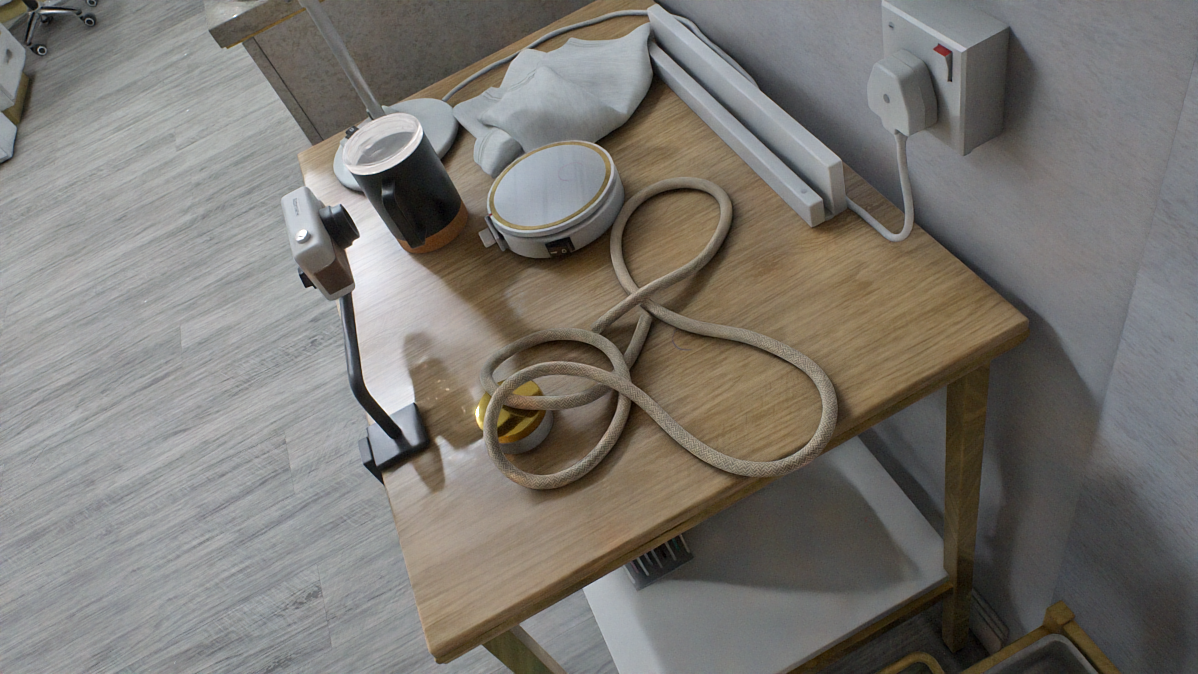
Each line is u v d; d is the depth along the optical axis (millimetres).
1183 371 514
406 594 1521
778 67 872
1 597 1813
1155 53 426
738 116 869
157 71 3412
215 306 2260
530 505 665
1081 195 533
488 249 881
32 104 3588
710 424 663
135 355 2227
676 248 799
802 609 1041
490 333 801
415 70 1243
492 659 1394
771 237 772
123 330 2317
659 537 629
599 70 977
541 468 684
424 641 1452
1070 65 485
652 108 954
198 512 1801
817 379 648
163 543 1774
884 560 1049
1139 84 446
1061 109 510
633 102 945
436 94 1118
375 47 1198
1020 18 504
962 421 745
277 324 2132
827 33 737
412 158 830
